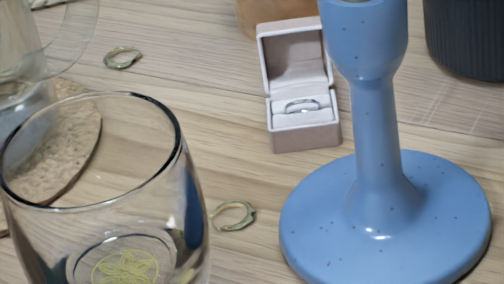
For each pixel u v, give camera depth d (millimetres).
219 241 564
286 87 616
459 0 597
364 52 473
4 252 579
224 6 717
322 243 537
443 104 618
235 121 631
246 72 663
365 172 524
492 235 542
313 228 545
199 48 687
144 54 691
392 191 528
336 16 466
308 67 634
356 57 476
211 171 604
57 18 734
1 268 571
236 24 701
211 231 570
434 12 619
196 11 717
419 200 540
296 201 563
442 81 633
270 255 552
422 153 577
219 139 622
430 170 564
